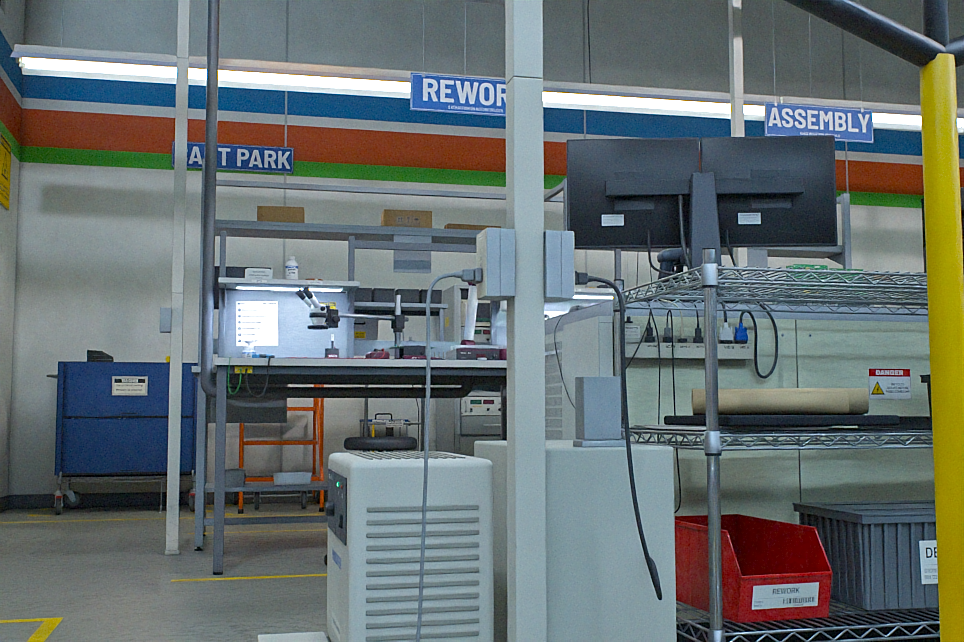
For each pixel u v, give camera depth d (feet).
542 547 5.835
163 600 12.297
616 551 6.219
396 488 6.020
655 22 29.326
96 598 12.441
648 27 29.262
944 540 3.157
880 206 30.583
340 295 17.287
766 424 6.886
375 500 5.986
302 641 6.870
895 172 30.791
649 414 8.648
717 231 9.181
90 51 20.510
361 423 26.203
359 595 5.922
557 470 6.172
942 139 3.233
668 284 7.373
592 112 28.650
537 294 5.946
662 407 8.680
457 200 27.543
